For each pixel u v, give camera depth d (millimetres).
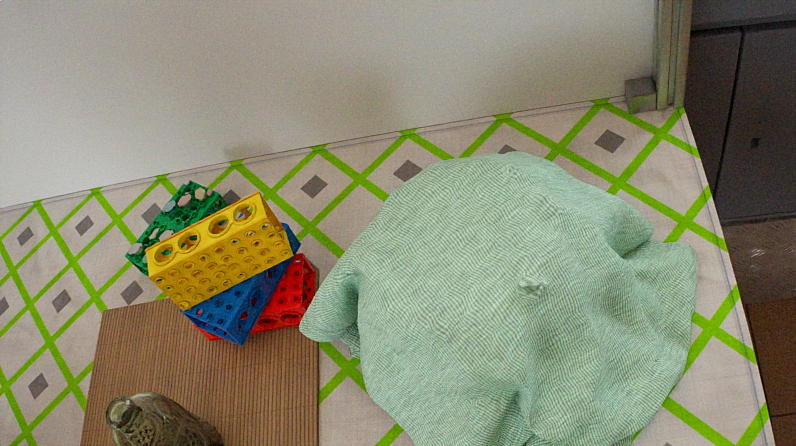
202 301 590
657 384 496
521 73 679
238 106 722
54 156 791
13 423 670
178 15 615
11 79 677
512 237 478
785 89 799
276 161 781
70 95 702
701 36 743
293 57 663
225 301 587
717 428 492
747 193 990
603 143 674
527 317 453
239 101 716
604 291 493
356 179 733
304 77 687
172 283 559
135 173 821
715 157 922
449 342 458
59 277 774
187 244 577
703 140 894
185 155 792
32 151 782
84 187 846
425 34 638
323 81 692
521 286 447
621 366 502
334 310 534
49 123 739
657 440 501
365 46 651
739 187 978
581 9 608
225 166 800
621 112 690
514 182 504
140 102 714
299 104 720
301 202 735
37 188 847
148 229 724
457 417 484
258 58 664
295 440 577
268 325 638
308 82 693
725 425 491
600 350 480
